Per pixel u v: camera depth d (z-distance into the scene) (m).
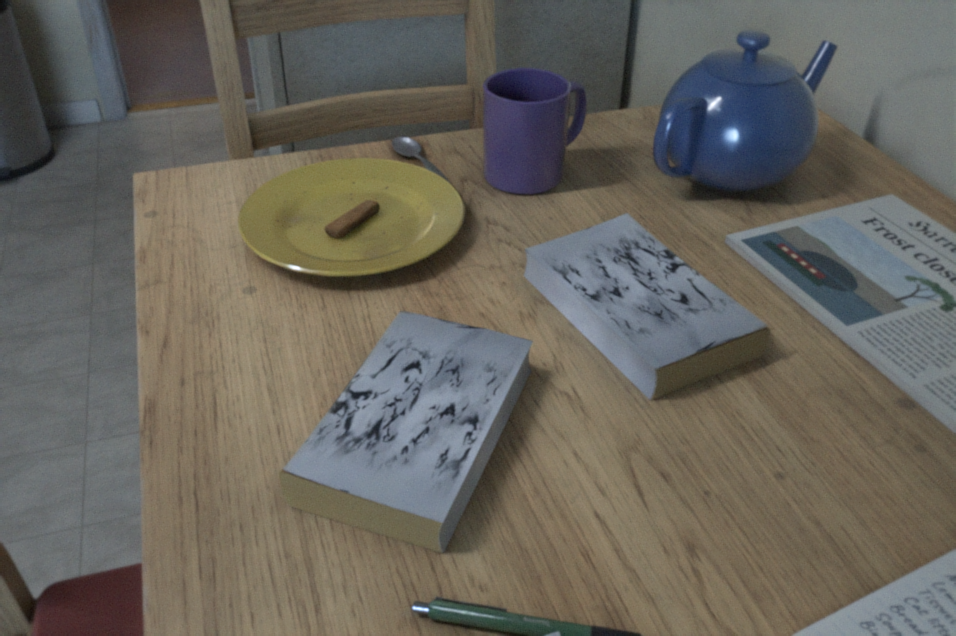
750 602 0.509
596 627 0.484
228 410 0.632
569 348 0.689
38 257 2.118
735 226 0.831
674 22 1.360
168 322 0.712
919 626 0.493
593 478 0.583
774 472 0.588
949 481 0.583
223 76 1.103
